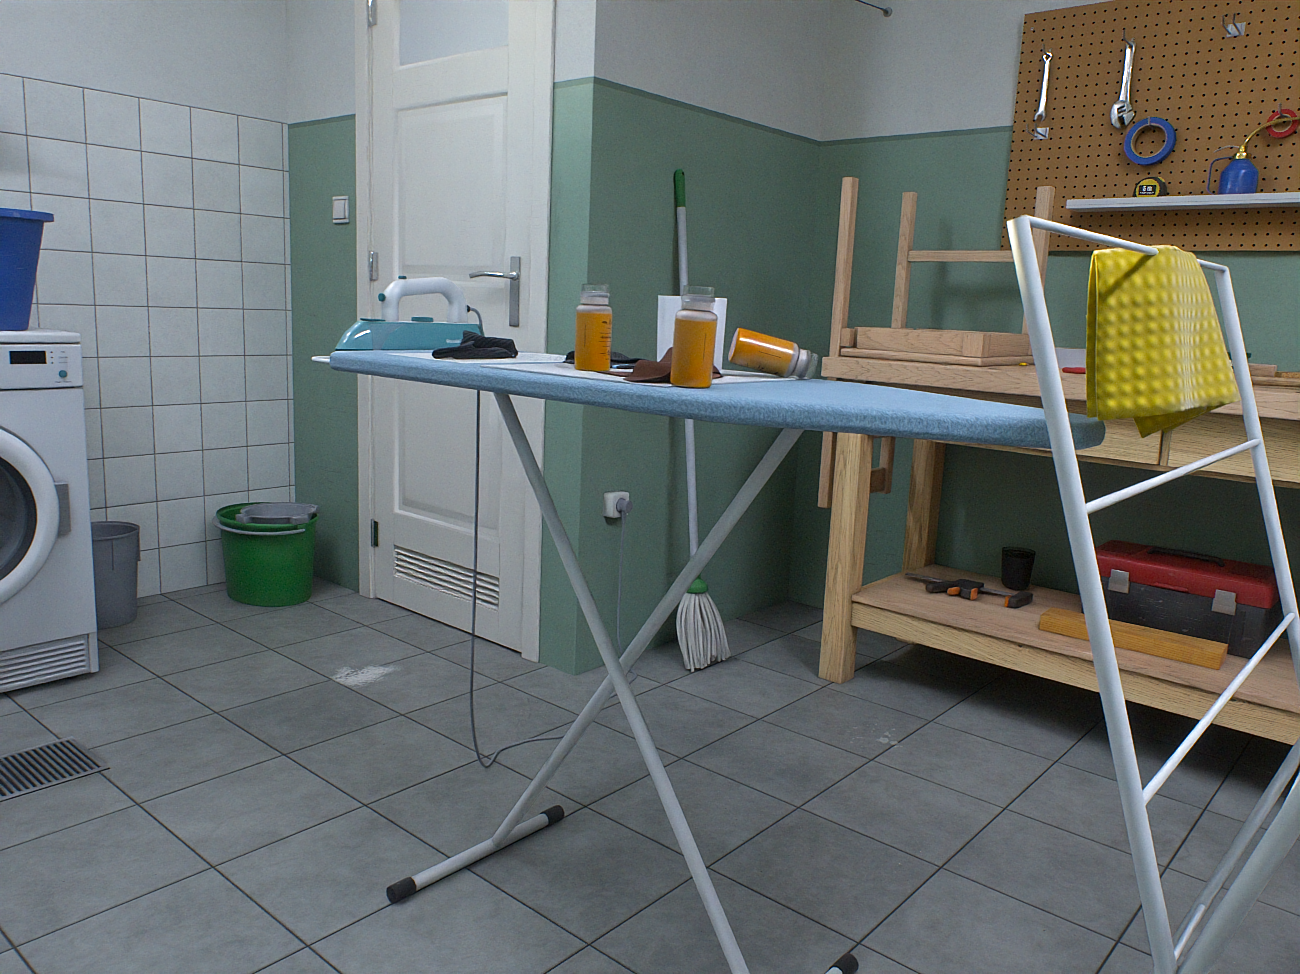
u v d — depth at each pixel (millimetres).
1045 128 2652
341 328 3160
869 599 2570
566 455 2549
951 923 1621
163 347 3044
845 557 2586
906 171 2947
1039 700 2588
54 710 2272
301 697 2404
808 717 2416
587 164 2395
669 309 1388
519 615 2738
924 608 2508
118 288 2921
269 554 3028
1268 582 2200
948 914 1645
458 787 1998
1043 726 2423
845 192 2531
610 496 2585
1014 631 2355
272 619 2958
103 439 2952
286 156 3250
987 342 2358
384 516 3113
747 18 2758
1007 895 1710
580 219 2430
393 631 2899
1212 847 1894
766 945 1545
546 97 2445
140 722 2230
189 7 2954
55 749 2076
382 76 2884
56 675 2394
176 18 2931
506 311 2641
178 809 1869
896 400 1120
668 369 1239
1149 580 2342
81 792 1915
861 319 3094
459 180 2715
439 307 2825
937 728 2384
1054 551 2780
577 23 2369
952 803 2020
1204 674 2119
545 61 2434
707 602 2720
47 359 2272
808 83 3027
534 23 2461
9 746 2089
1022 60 2675
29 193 2714
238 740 2162
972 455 2906
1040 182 2677
